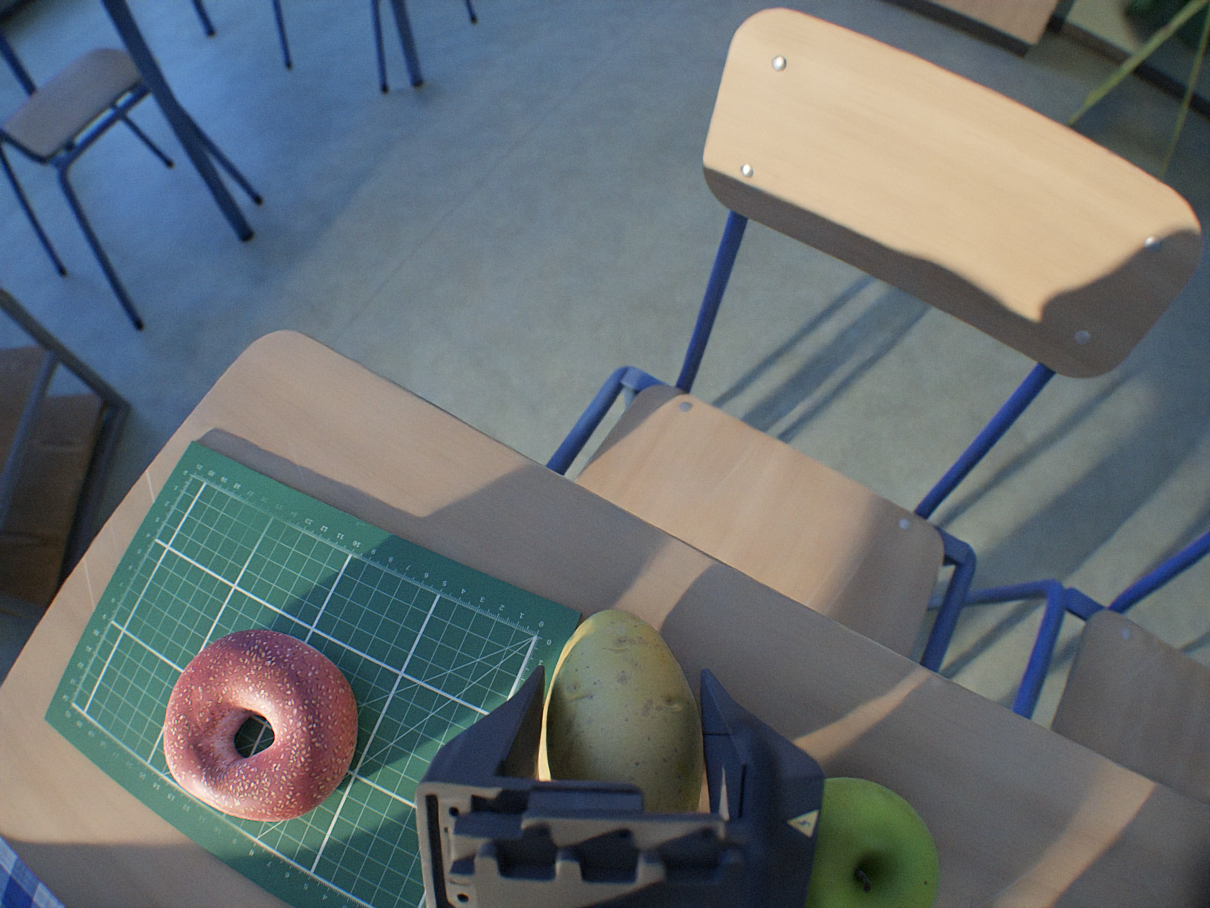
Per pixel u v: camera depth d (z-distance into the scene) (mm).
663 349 1260
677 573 297
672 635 284
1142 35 1758
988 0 1712
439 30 1803
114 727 253
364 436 327
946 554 618
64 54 1976
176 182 1513
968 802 248
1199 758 498
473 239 1389
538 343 1265
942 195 412
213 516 303
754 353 1259
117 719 254
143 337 1279
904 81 374
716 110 458
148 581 286
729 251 551
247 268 1362
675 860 141
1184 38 1606
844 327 1291
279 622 280
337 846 238
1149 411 1214
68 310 1323
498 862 137
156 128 1640
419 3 1894
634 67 1693
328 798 247
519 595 289
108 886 219
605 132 1556
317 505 307
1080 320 410
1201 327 1331
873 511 627
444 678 272
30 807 231
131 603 281
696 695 272
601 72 1681
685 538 615
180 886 225
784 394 1218
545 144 1534
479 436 327
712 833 141
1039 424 1195
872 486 1135
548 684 272
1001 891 229
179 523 301
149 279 1357
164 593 284
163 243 1409
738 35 410
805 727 266
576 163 1502
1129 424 1198
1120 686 540
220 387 340
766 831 75
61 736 250
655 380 704
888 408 1207
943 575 1060
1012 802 247
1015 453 1166
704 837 141
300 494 309
